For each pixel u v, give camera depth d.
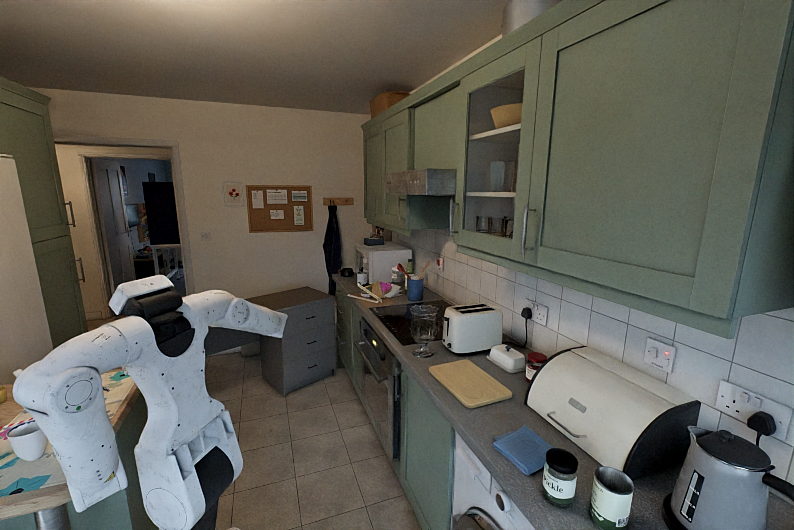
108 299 4.628
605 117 0.941
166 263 6.279
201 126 3.241
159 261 6.201
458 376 1.426
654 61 0.818
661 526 0.814
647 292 0.859
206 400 0.990
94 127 2.982
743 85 0.666
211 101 3.216
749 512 0.707
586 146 1.001
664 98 0.803
